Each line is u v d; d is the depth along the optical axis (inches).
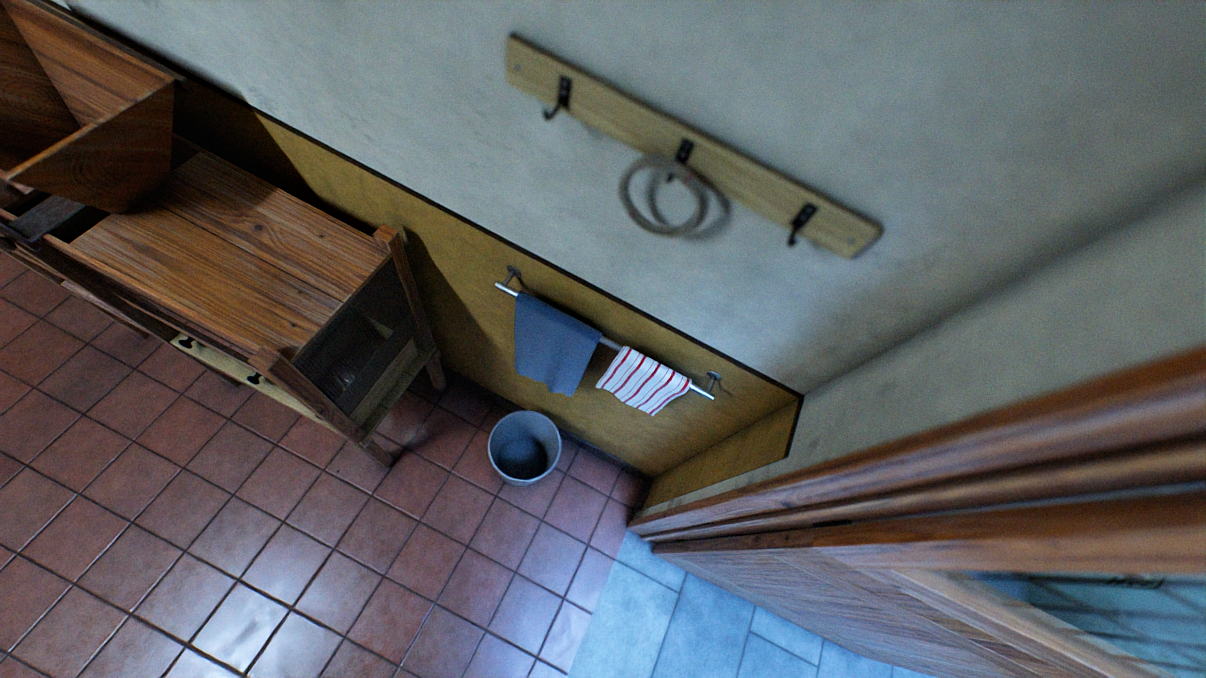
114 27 36.22
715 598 69.93
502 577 65.25
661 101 21.67
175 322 44.13
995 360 20.05
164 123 34.19
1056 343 17.67
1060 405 15.96
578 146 25.93
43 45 34.04
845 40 16.76
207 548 59.71
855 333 28.37
